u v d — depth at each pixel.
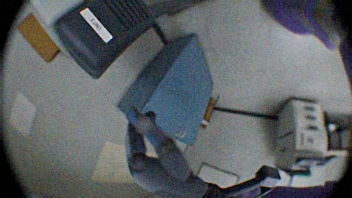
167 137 0.080
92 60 0.083
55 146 0.220
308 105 0.429
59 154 0.232
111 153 0.644
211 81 1.329
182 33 0.904
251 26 0.492
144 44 0.835
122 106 0.636
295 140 0.430
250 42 0.621
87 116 0.488
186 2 0.363
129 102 0.603
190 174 0.070
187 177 0.067
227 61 0.963
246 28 0.535
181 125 0.754
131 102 0.584
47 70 0.182
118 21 0.094
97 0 0.053
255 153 1.097
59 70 0.269
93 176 0.441
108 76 0.611
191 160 1.628
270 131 1.128
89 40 0.070
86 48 0.071
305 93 0.478
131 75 0.787
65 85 0.327
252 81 0.985
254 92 1.112
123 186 0.695
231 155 1.321
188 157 1.697
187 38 0.841
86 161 0.428
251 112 1.552
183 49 0.688
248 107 1.483
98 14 0.065
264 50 0.587
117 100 0.703
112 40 0.097
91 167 0.453
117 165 0.680
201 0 0.478
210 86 1.308
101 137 0.581
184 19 0.737
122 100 0.709
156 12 0.239
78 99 0.424
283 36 0.352
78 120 0.424
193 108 0.926
